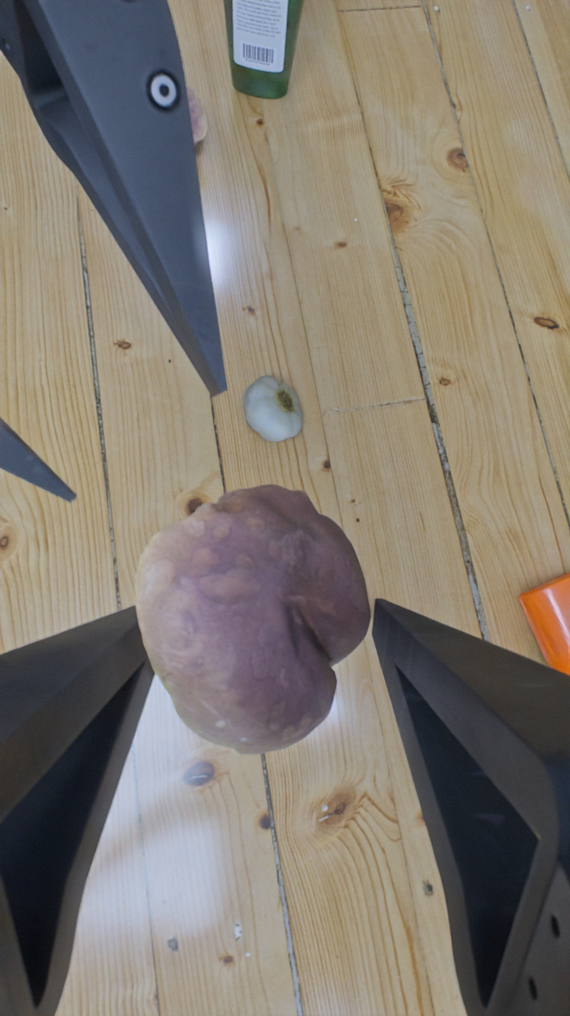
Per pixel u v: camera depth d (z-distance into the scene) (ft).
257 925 1.319
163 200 0.358
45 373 1.586
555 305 1.753
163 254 0.369
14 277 1.646
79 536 1.491
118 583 1.471
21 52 0.384
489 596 1.533
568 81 1.959
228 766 1.391
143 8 0.321
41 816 0.332
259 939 1.313
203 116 1.660
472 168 1.848
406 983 1.314
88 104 0.326
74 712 0.301
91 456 1.542
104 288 1.658
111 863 1.326
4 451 0.363
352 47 1.926
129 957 1.286
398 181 1.816
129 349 1.620
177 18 1.901
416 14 1.979
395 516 1.564
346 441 1.604
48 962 0.294
